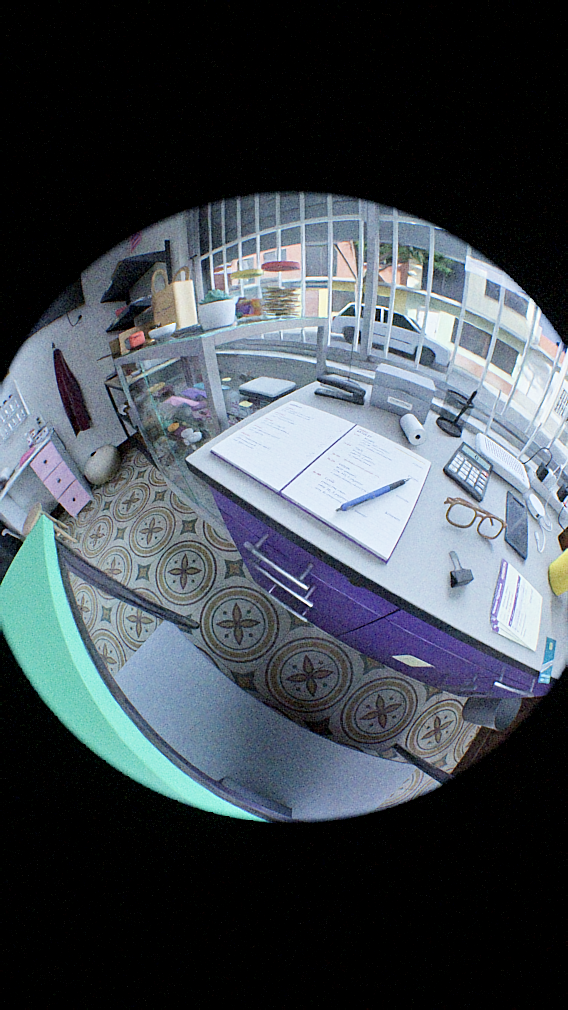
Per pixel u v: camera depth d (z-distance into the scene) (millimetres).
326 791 221
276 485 304
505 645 142
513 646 135
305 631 857
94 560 1008
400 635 347
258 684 700
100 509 1273
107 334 867
